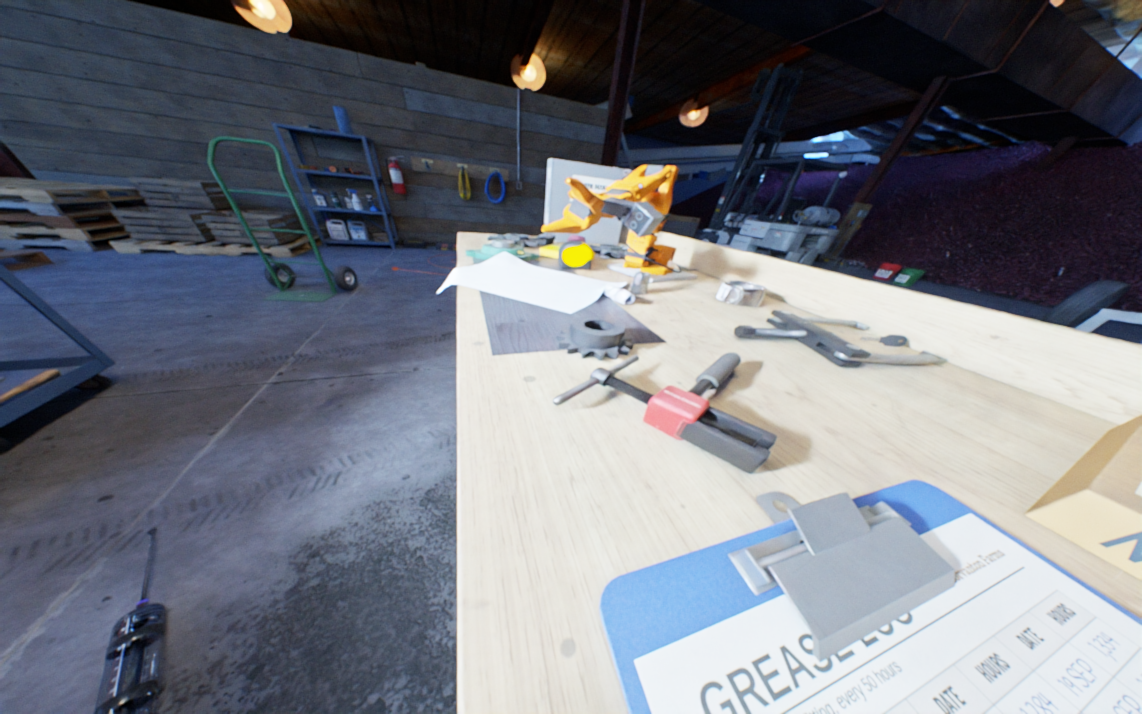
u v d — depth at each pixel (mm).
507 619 114
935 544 156
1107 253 5626
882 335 453
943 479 203
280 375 1386
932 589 132
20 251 2231
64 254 2563
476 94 3551
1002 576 144
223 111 3046
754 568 129
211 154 1739
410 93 3376
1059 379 318
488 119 3732
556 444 196
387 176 3782
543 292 490
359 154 3570
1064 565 156
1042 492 201
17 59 2529
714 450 192
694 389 240
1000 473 213
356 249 3796
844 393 293
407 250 4037
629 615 117
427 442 1118
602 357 302
